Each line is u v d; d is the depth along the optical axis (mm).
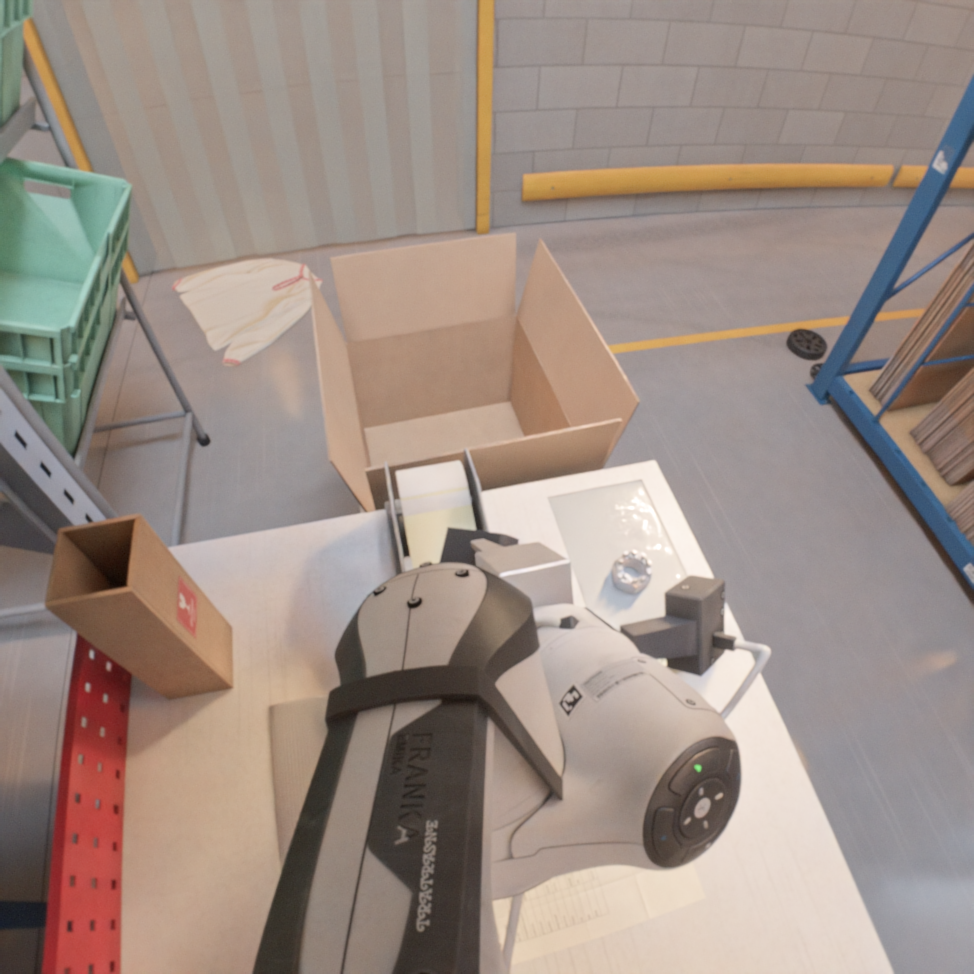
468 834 160
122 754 594
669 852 249
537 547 488
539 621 386
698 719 270
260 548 784
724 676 689
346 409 1045
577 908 534
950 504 1760
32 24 1782
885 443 1970
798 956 500
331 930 135
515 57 2375
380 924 135
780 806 594
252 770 607
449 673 217
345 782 183
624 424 954
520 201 2934
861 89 2791
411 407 1486
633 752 263
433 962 125
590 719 294
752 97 2732
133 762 601
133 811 568
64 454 1079
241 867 544
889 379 2026
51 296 1356
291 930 137
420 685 213
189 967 481
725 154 2963
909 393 1995
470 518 711
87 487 1158
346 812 171
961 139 1439
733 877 550
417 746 191
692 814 255
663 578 773
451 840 157
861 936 507
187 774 598
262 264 2764
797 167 3056
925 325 1813
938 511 1780
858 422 2086
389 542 797
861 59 2655
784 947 506
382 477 839
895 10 2471
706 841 260
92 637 501
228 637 686
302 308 2538
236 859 548
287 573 762
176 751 613
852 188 3301
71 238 1329
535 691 271
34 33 1795
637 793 249
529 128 2643
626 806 250
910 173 3219
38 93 1095
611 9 2290
